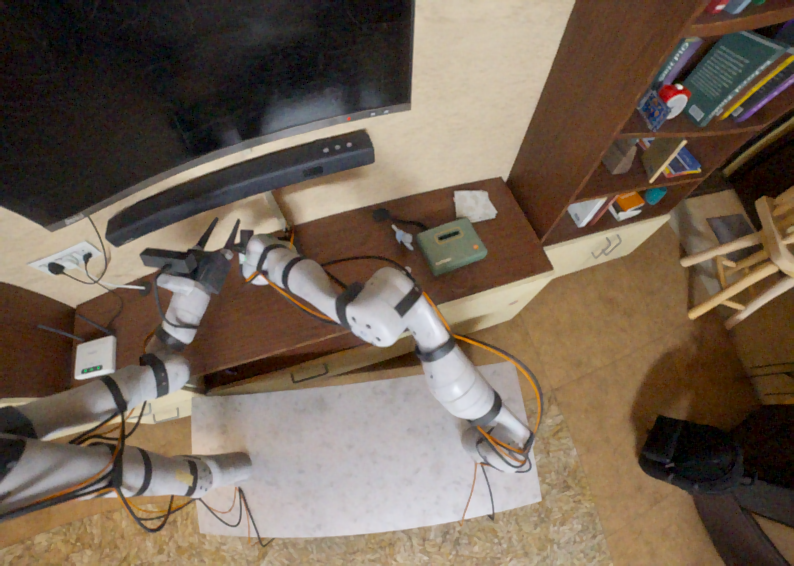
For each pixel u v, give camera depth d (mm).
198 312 570
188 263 490
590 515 1188
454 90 750
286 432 891
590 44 570
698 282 1661
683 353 1483
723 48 580
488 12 555
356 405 929
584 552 1120
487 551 1141
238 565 1067
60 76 339
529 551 1136
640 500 1200
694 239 1791
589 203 1078
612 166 927
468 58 666
